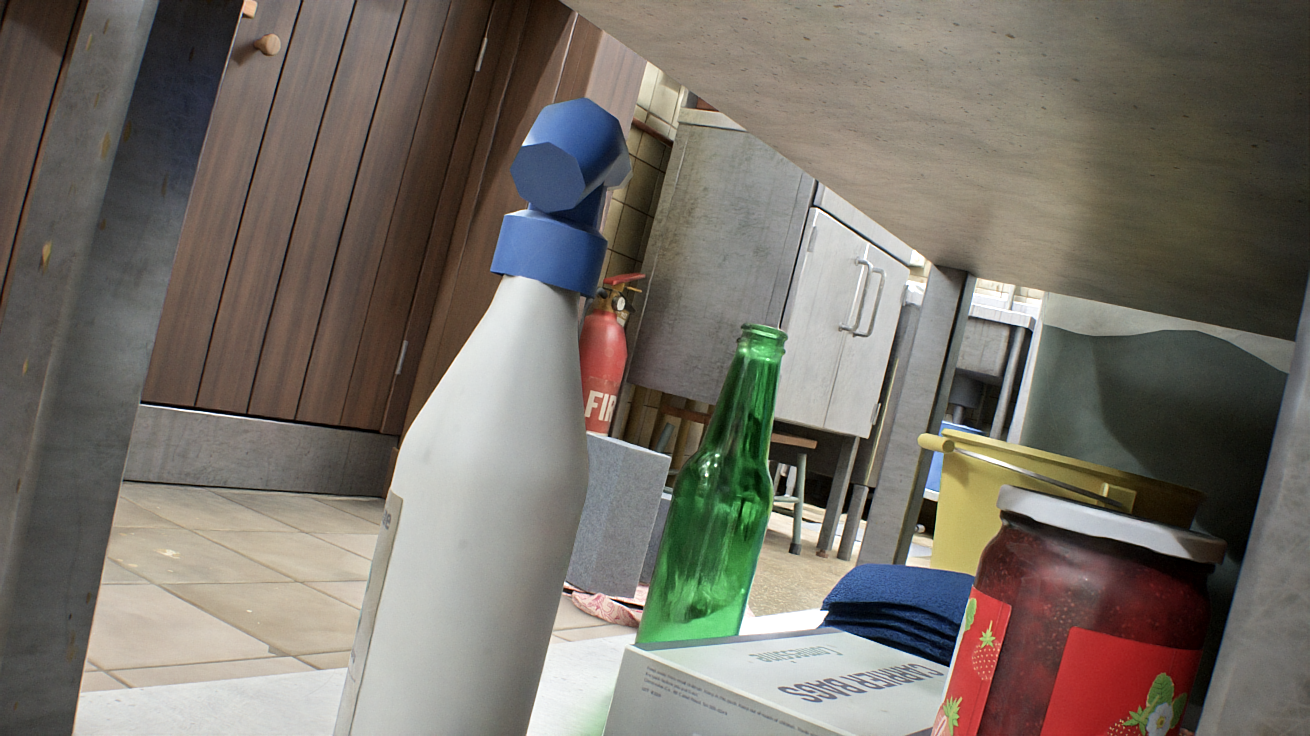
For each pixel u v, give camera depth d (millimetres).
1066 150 577
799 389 2385
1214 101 444
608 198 2047
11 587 333
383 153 1855
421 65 1882
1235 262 719
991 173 669
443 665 341
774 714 463
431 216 1985
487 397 349
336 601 1265
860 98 586
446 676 341
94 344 342
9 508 335
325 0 1684
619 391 2433
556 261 365
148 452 1593
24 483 333
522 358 357
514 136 2005
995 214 781
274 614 1147
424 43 1877
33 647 342
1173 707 397
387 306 1941
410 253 1961
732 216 2365
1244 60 394
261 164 1655
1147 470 1066
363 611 357
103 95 337
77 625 355
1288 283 734
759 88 618
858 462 2838
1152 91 455
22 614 337
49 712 351
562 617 1479
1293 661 177
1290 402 183
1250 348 1028
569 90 1962
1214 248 697
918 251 1024
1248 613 181
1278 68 391
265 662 992
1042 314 1141
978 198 745
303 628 1127
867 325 2630
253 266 1683
